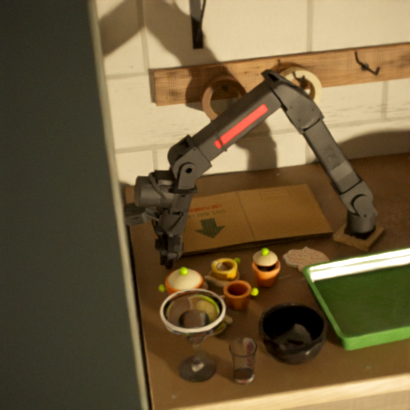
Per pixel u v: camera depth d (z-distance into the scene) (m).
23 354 0.447
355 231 1.731
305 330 1.473
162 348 1.493
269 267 1.650
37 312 0.433
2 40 0.352
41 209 0.400
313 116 1.529
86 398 0.472
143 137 1.958
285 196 1.905
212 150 1.530
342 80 1.937
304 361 1.398
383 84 1.986
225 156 2.022
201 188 1.989
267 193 1.919
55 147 0.383
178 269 1.704
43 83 0.365
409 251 1.649
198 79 1.877
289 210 1.851
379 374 1.407
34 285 0.423
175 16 1.810
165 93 1.883
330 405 1.444
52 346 0.447
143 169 2.006
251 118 1.517
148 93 1.899
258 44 1.878
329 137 1.583
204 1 1.629
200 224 1.820
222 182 2.009
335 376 1.408
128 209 1.614
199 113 1.948
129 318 0.445
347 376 1.407
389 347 1.464
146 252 1.764
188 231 1.800
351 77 1.936
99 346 0.452
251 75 1.893
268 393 1.381
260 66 1.884
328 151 1.600
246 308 1.581
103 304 0.437
